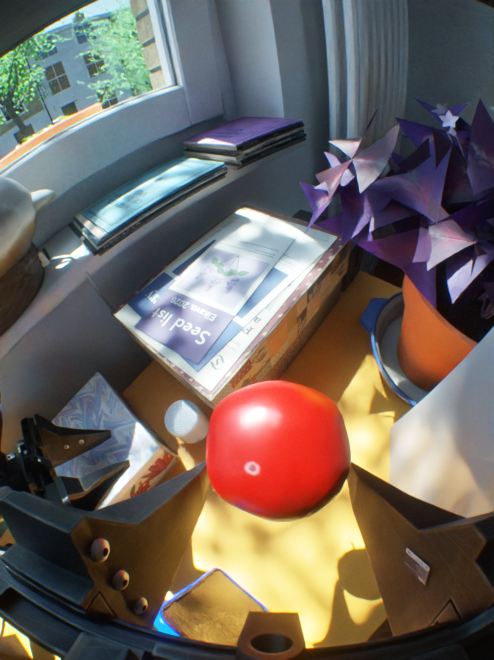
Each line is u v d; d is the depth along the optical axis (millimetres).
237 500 83
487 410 116
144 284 328
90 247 285
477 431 122
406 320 278
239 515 270
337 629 172
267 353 276
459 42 357
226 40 333
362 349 371
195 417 299
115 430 275
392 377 332
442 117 152
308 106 443
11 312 234
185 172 338
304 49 338
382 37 301
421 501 64
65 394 386
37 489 165
